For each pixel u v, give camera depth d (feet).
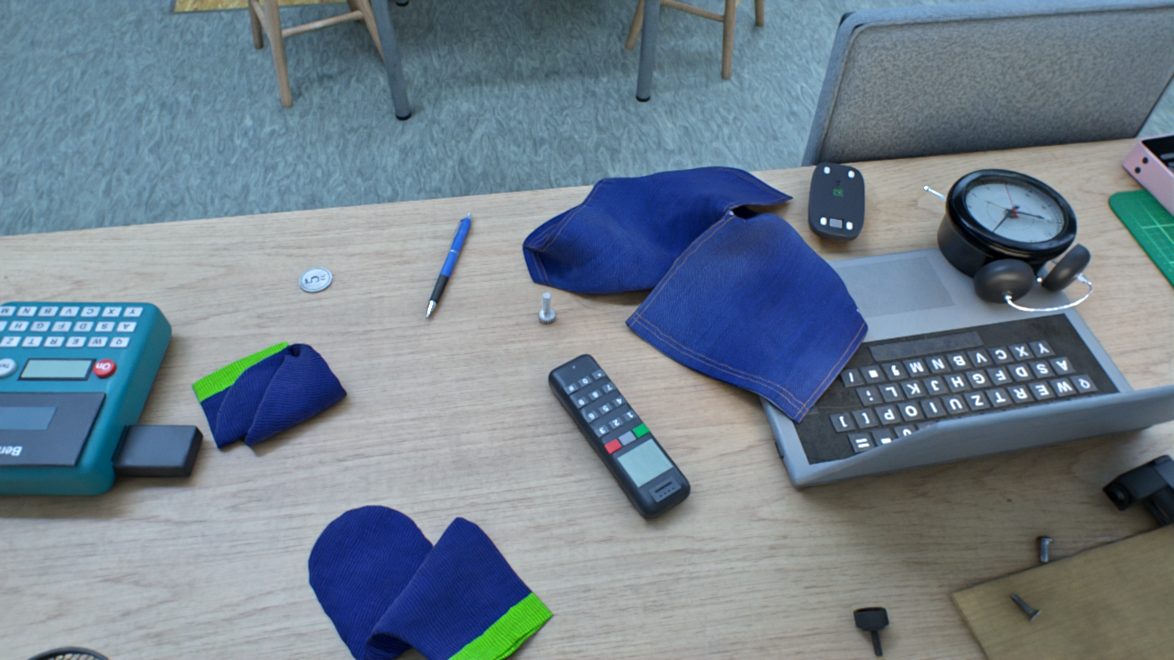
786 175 2.811
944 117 2.826
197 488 2.020
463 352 2.303
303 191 6.156
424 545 1.930
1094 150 2.937
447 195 6.166
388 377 2.243
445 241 2.575
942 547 1.968
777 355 2.238
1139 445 2.162
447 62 7.252
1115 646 1.817
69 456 1.875
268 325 2.347
